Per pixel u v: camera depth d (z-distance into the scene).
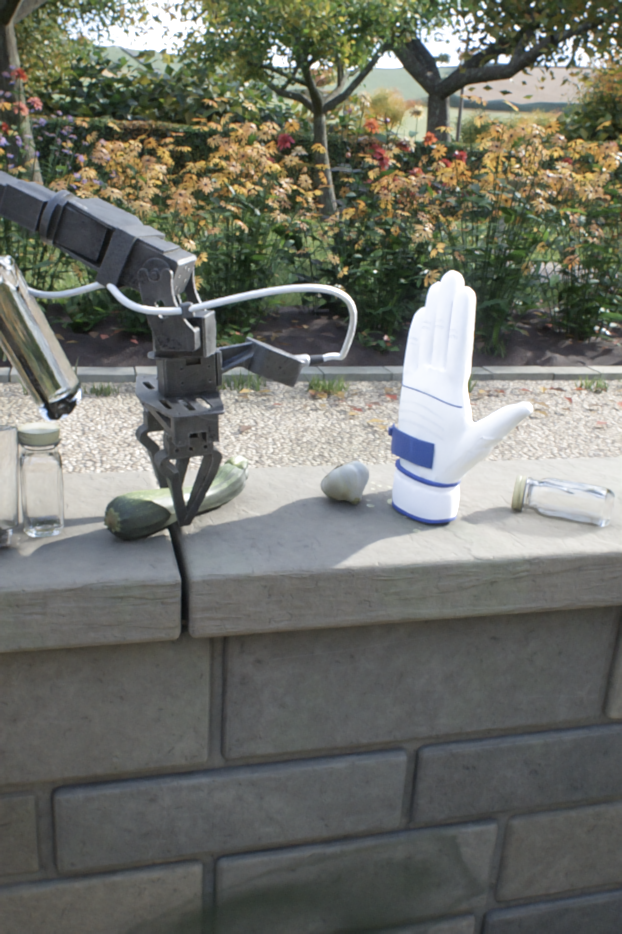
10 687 0.716
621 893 0.986
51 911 0.801
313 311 4.363
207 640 0.747
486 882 0.926
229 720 0.781
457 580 0.757
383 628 0.787
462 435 0.779
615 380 3.611
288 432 2.662
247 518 0.810
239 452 2.455
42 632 0.678
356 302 3.849
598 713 0.896
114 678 0.736
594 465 1.018
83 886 0.802
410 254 4.278
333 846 0.860
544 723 0.872
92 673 0.730
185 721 0.767
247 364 0.758
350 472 0.833
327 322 3.984
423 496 0.811
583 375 3.579
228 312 3.672
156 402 0.726
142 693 0.747
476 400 3.164
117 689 0.740
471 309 0.763
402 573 0.741
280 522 0.805
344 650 0.785
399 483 0.836
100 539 0.748
